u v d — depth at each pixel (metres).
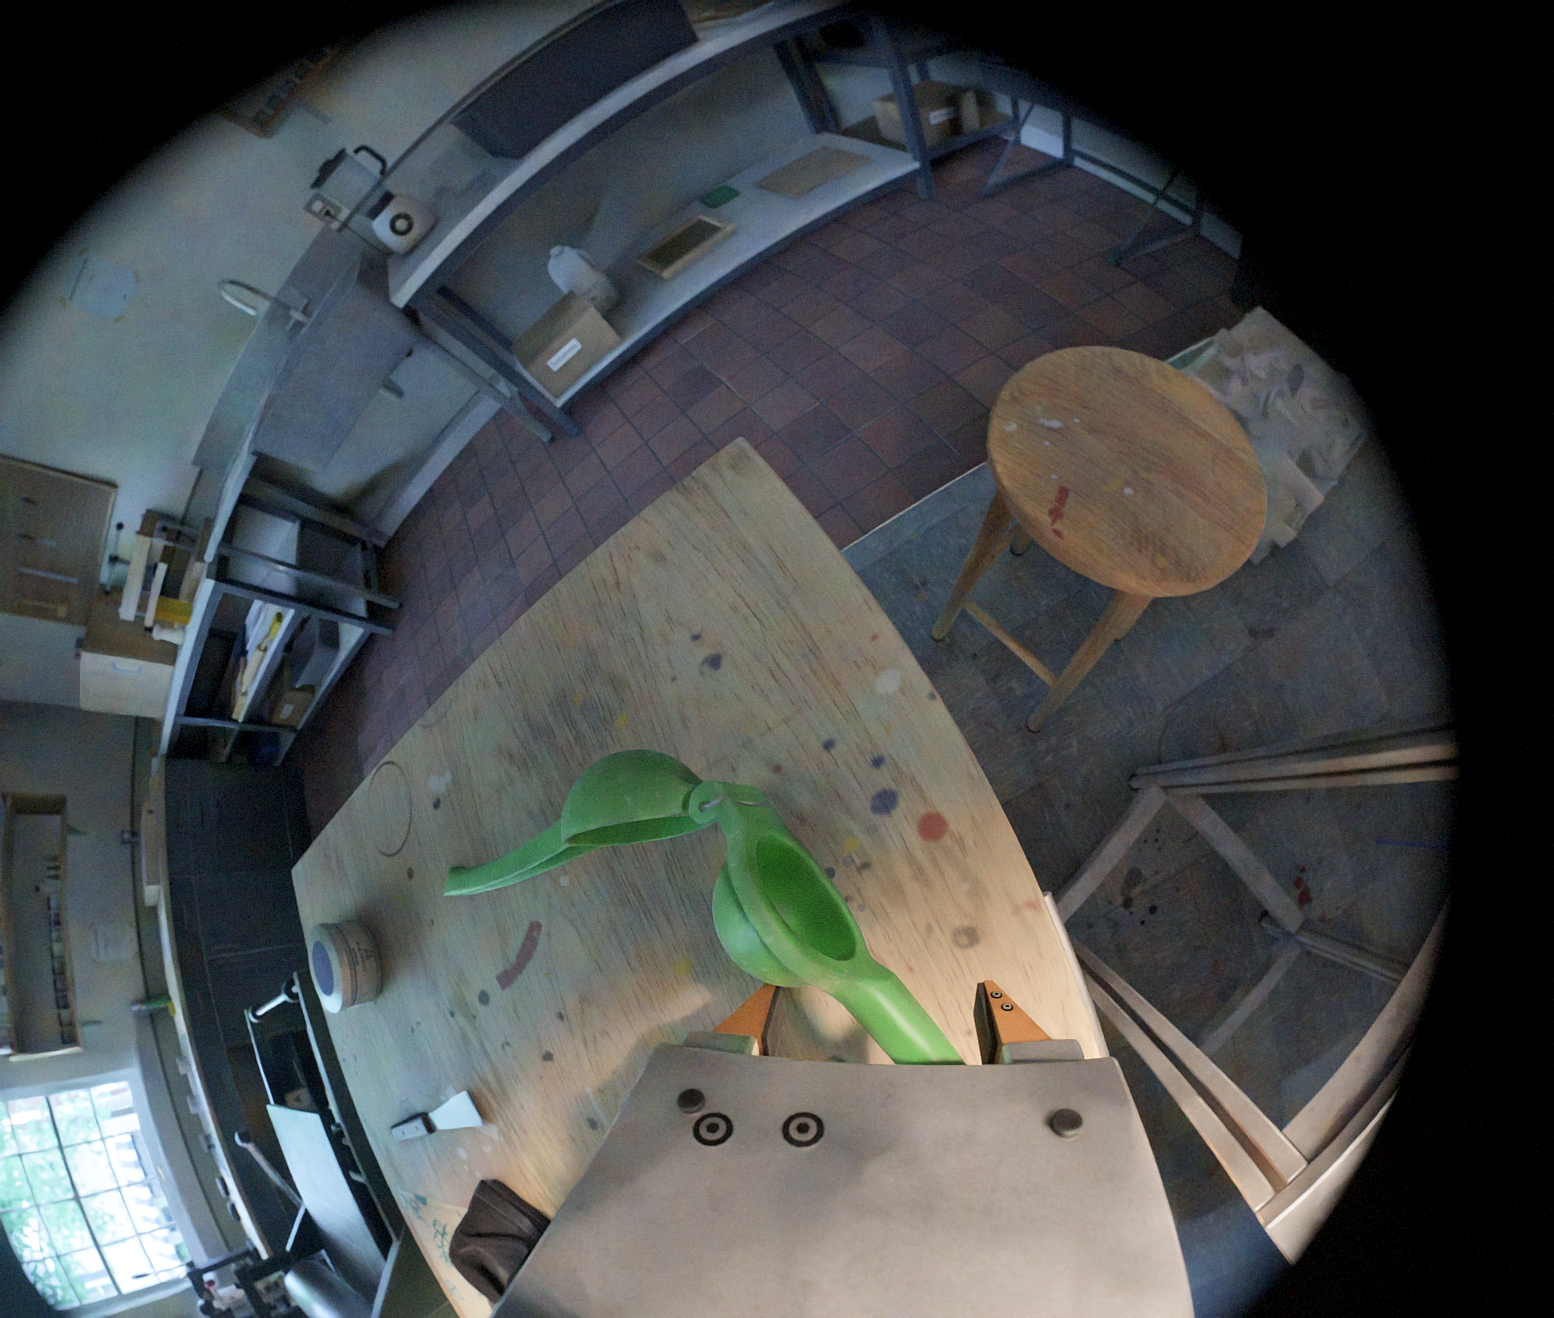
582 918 0.284
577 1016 0.283
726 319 1.187
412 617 1.915
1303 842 0.454
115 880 1.691
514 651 0.328
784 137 0.868
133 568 1.118
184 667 1.459
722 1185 0.067
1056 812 0.761
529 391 1.239
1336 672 0.404
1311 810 0.447
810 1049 0.209
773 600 0.233
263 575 1.920
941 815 0.188
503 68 0.483
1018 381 0.335
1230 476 0.224
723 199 1.028
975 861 0.179
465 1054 0.342
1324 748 0.211
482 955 0.331
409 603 1.943
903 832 0.196
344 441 1.562
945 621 0.790
